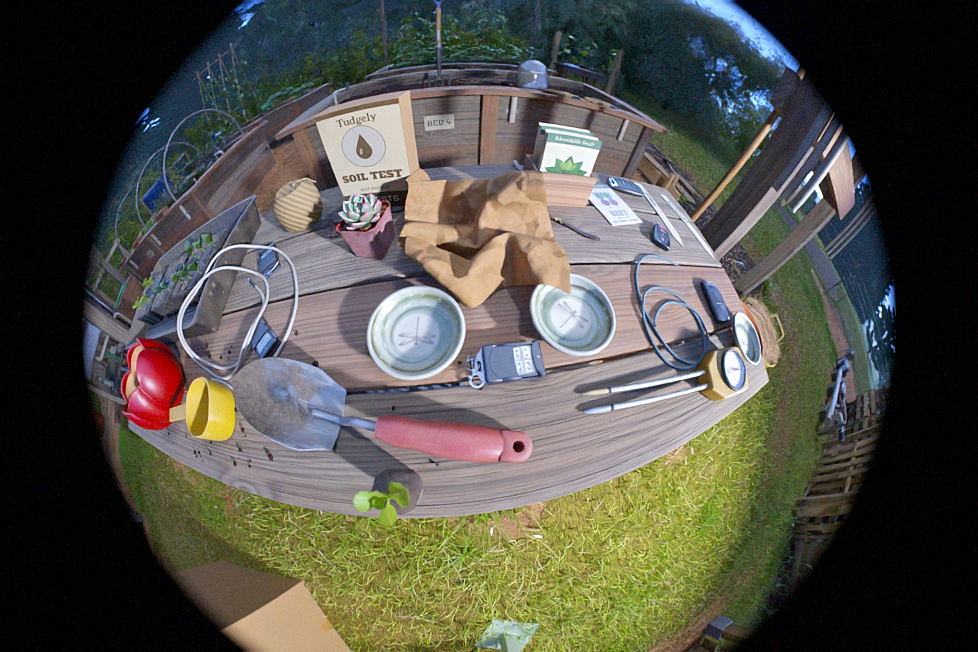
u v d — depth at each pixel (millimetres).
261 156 1371
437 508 170
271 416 163
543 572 528
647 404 219
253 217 279
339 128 191
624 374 233
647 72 3799
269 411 166
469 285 228
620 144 1267
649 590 416
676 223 372
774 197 260
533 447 200
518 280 260
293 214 254
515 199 256
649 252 319
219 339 211
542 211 278
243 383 167
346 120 183
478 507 173
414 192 263
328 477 169
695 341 257
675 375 235
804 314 1269
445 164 1374
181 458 117
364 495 111
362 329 237
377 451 188
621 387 218
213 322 203
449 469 187
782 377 879
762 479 567
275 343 212
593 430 207
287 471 163
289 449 174
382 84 1338
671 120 4523
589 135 258
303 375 191
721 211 434
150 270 783
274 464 163
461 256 279
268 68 2349
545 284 229
